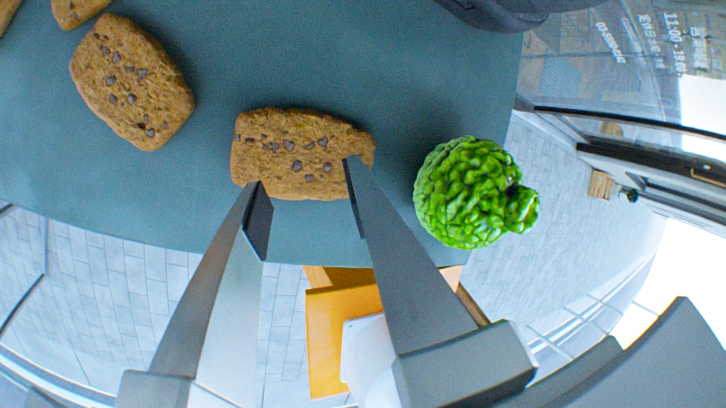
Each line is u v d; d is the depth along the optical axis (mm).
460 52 177
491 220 134
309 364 295
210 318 51
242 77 129
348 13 143
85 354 767
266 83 135
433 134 181
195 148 127
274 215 151
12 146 73
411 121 172
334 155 143
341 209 166
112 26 86
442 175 147
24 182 81
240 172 128
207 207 135
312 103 147
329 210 163
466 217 136
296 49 137
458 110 186
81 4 73
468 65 182
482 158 139
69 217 100
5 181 71
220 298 58
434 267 54
